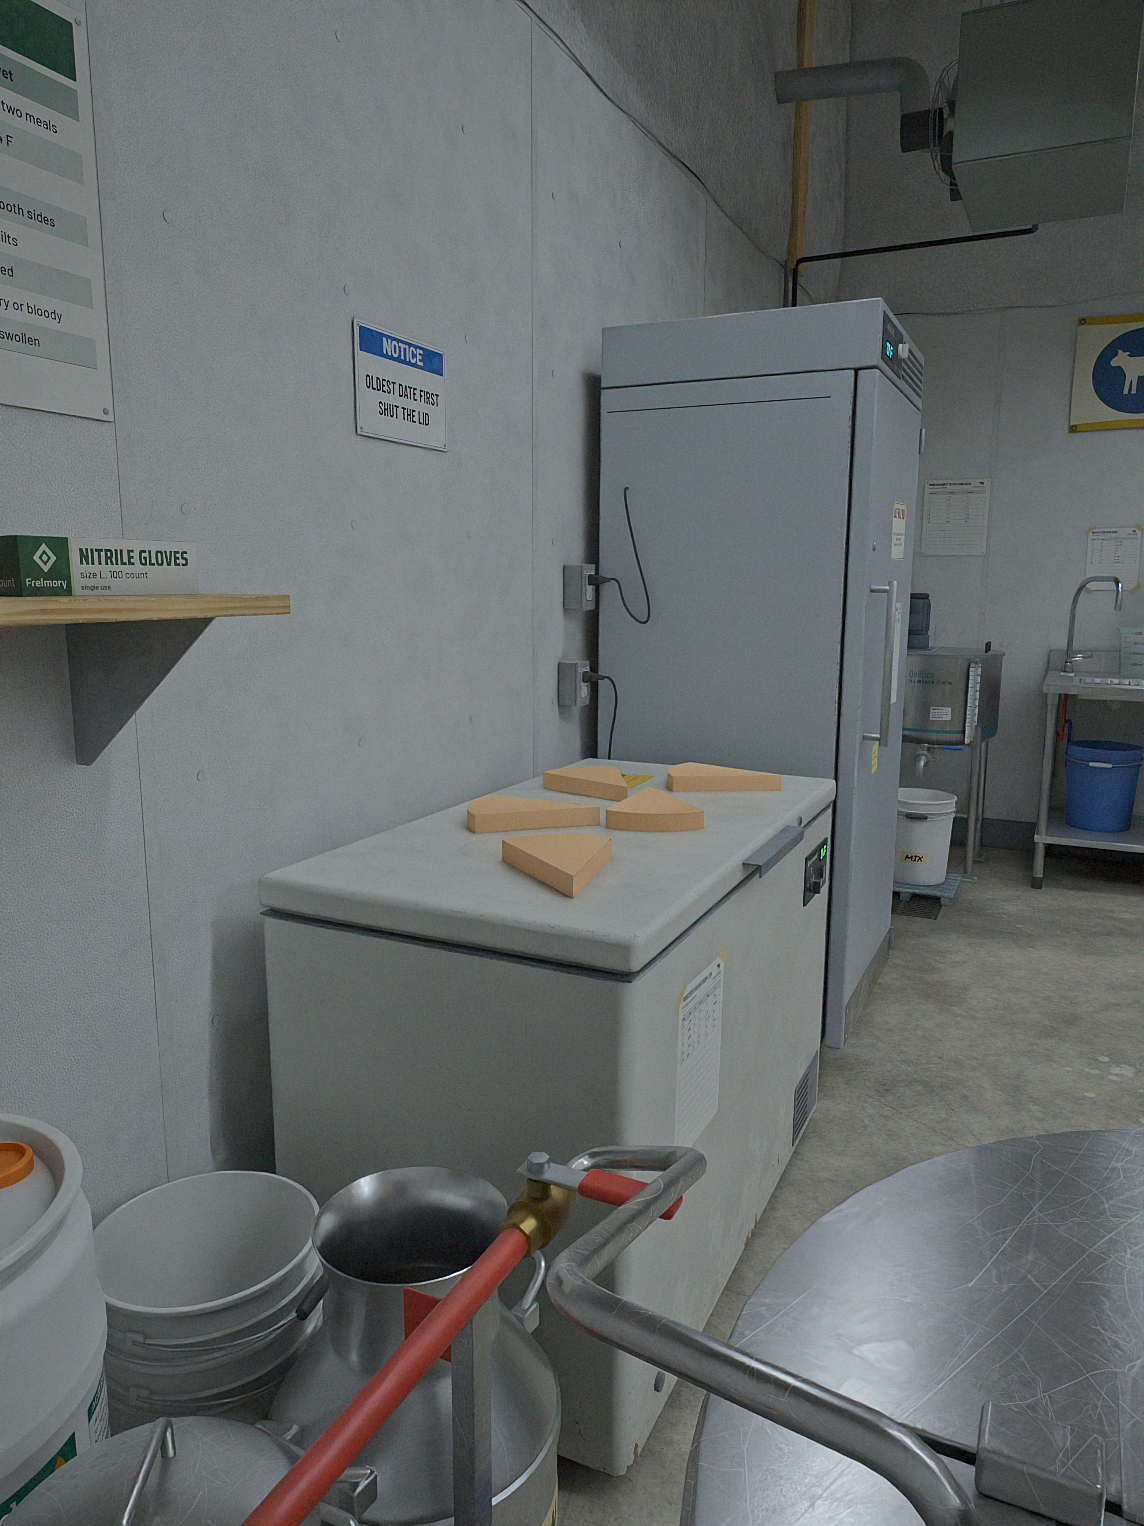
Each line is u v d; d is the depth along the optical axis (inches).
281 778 70.45
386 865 65.86
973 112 120.62
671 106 119.95
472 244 86.16
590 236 105.46
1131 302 180.74
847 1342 16.91
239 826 67.23
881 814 115.08
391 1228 50.30
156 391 58.54
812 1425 12.81
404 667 82.31
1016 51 117.84
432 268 81.36
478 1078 58.55
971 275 190.00
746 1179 77.79
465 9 82.55
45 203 51.32
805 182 168.62
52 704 54.17
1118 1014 126.53
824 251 185.95
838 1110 103.33
